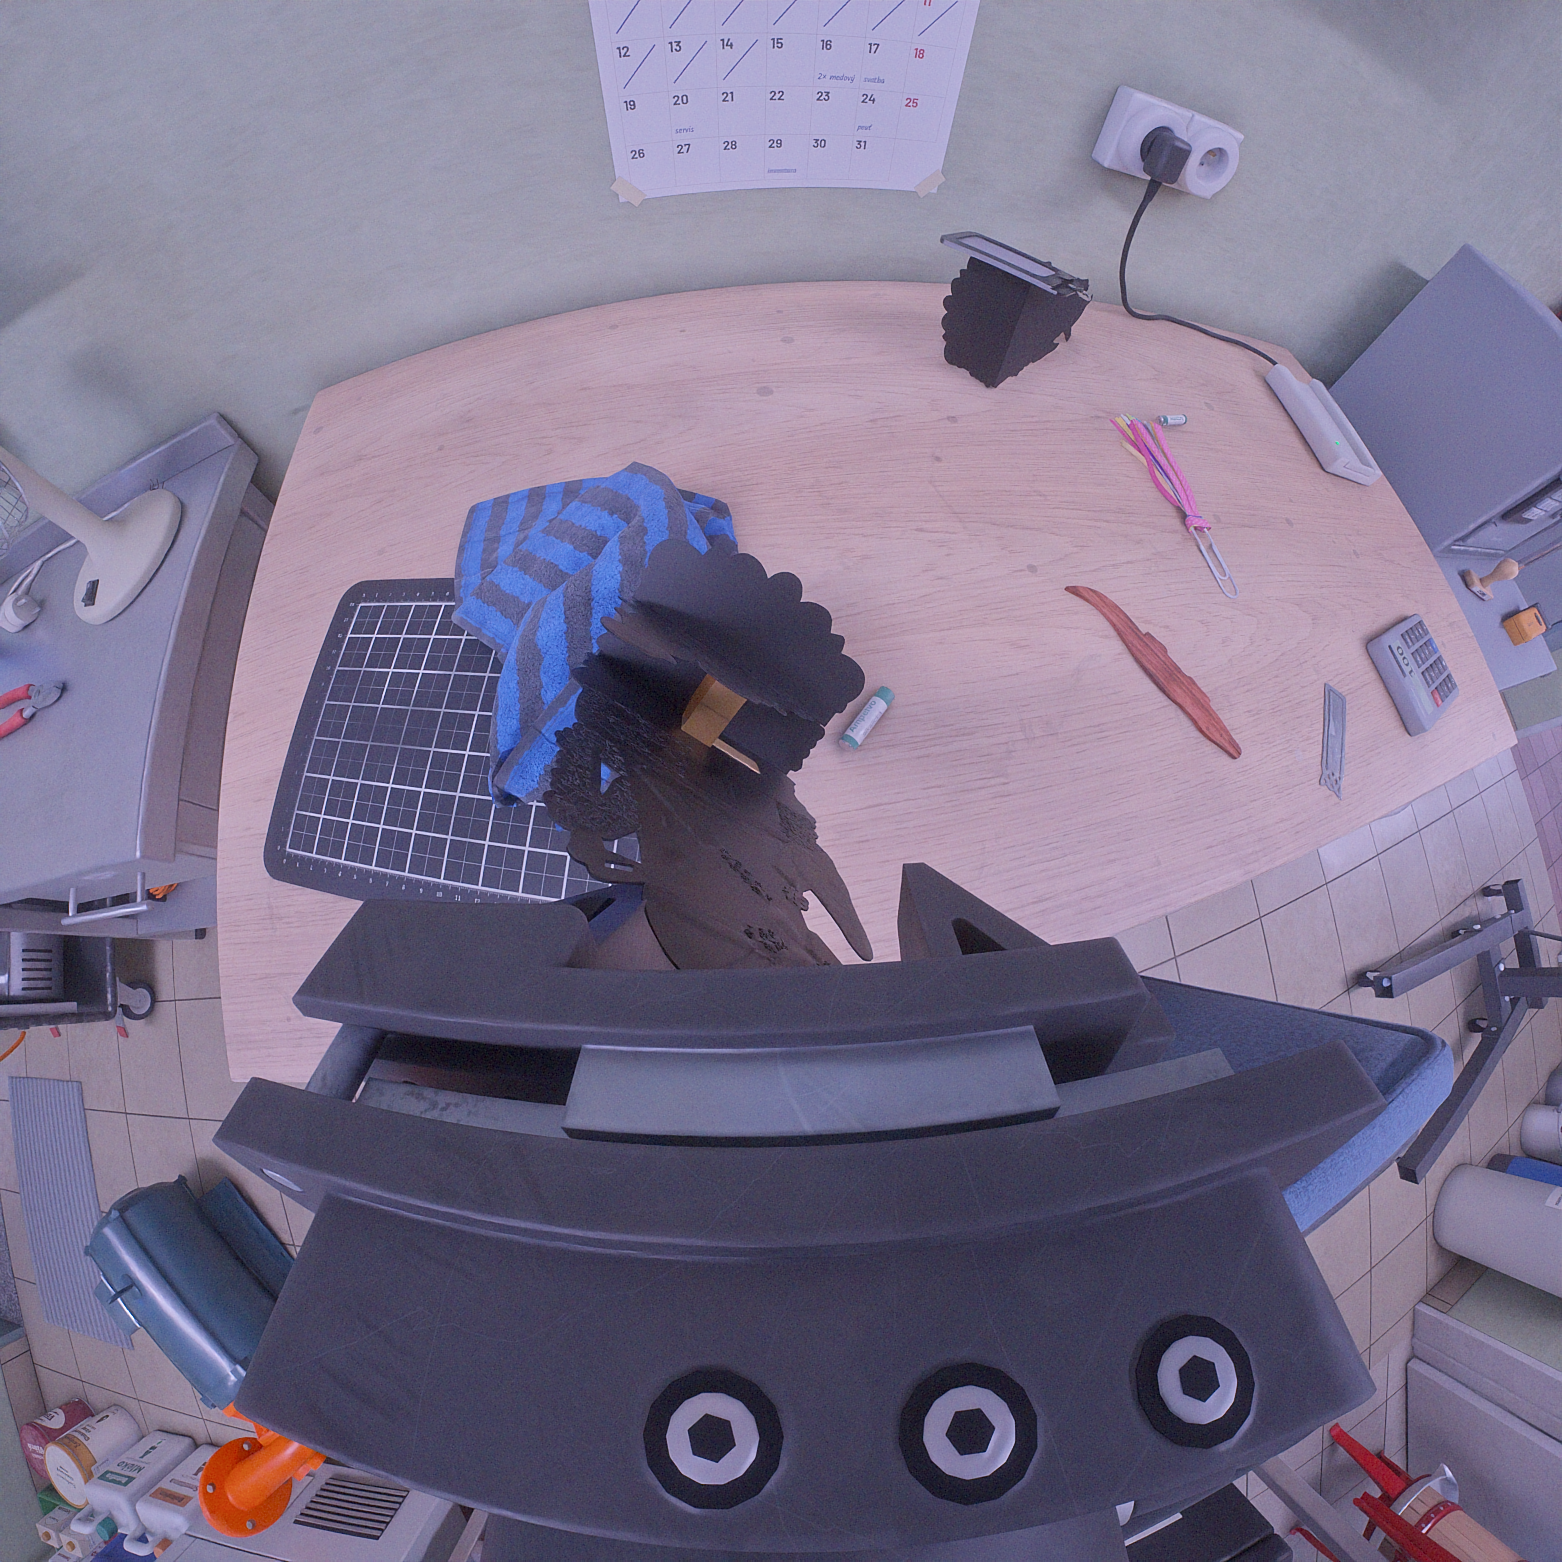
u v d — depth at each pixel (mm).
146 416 315
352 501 350
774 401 382
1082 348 436
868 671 321
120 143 125
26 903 615
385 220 276
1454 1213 733
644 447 364
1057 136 294
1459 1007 965
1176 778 312
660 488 270
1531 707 1089
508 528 337
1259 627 351
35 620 328
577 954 54
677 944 77
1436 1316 639
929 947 81
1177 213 353
